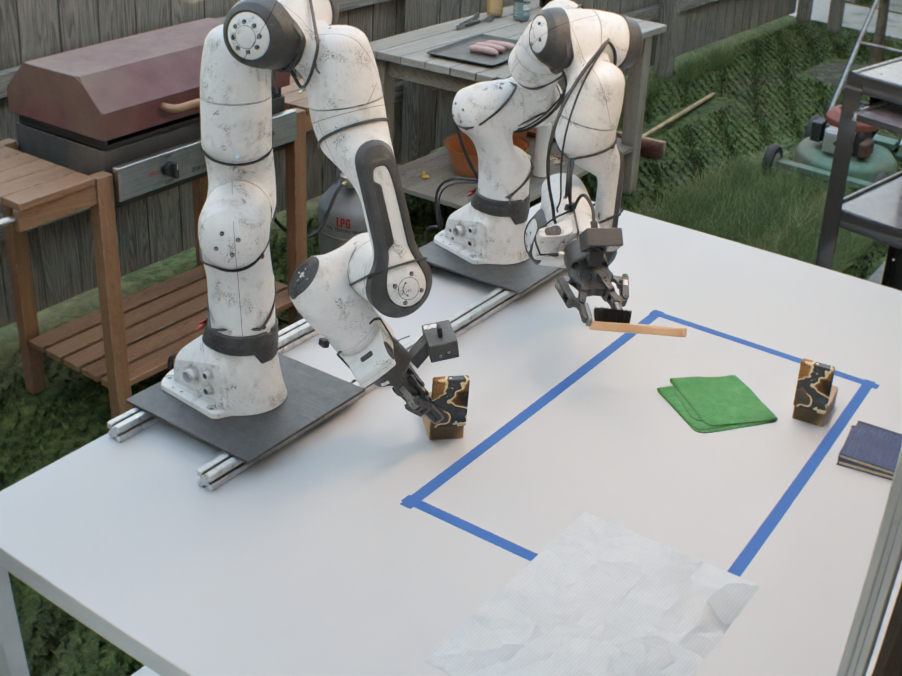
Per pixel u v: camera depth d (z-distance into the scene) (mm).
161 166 3000
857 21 8843
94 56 3024
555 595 1633
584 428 2032
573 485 1877
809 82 7018
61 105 2922
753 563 1708
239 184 1828
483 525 1775
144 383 3532
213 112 1743
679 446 1990
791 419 2080
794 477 1914
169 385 2019
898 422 2080
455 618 1585
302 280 1753
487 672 1492
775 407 2116
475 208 2536
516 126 2428
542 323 2382
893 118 2972
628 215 2930
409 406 1851
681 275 2619
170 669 1490
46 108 2967
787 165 5264
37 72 2939
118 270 3008
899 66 3122
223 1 4077
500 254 2537
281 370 2099
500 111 2380
